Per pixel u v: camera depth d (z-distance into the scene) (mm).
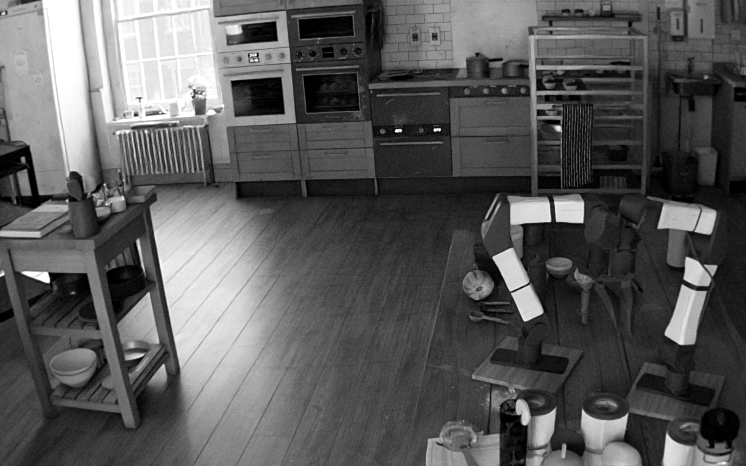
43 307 3238
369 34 5743
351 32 5790
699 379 1773
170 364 3609
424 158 5860
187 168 6682
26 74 6122
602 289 1461
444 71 5963
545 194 4518
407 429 3092
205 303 4389
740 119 5300
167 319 3547
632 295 1443
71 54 6393
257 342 3900
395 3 6032
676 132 6013
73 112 6486
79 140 6610
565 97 5570
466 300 2351
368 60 5700
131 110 6814
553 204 1766
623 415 1538
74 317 3123
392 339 3836
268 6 5626
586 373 1891
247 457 2969
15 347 3960
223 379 3564
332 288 4471
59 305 3250
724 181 5583
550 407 1596
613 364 1917
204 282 4682
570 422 1698
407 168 5912
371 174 5979
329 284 4528
